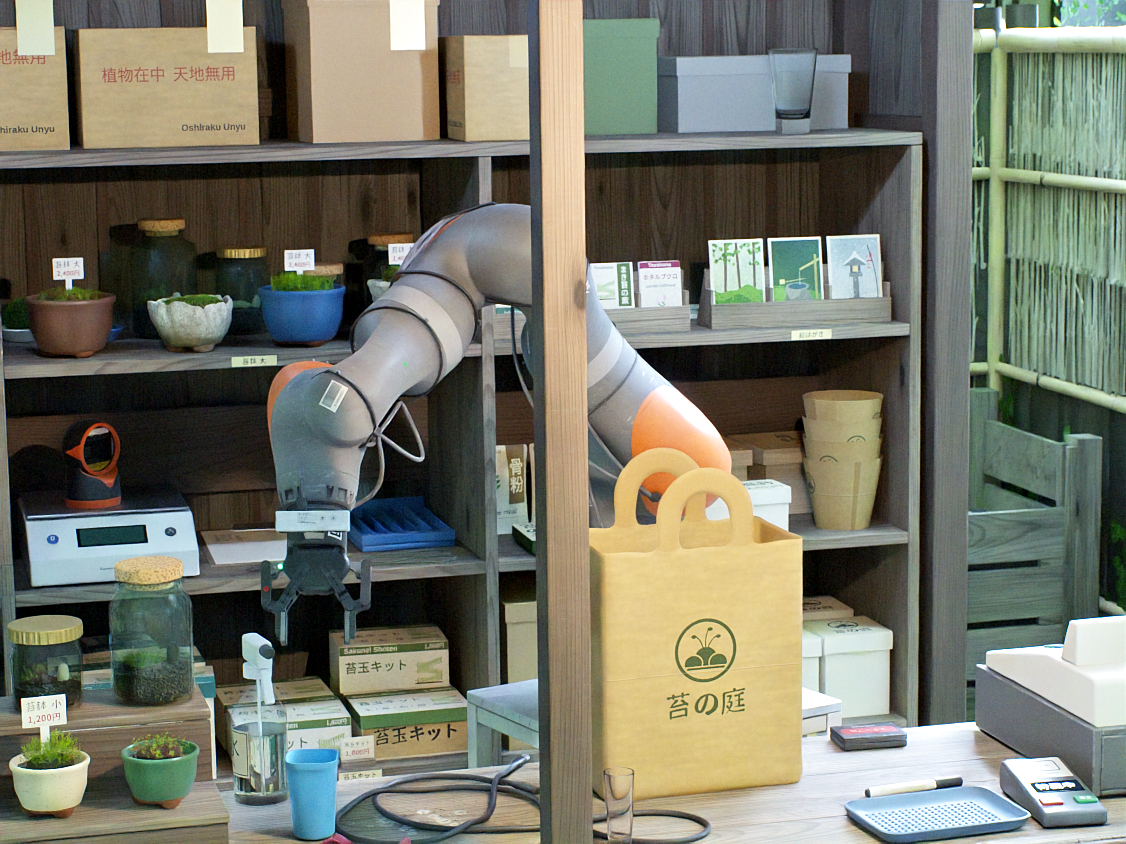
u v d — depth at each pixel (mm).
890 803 3077
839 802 3118
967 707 6294
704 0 4748
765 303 4407
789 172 4848
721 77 4536
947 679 4544
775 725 3178
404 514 4667
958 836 2972
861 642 4551
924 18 4410
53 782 2793
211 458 4592
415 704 4380
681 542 3283
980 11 6850
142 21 4477
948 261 4426
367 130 4316
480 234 3344
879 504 4623
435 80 4340
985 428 6823
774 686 3170
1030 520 6266
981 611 6266
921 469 4530
